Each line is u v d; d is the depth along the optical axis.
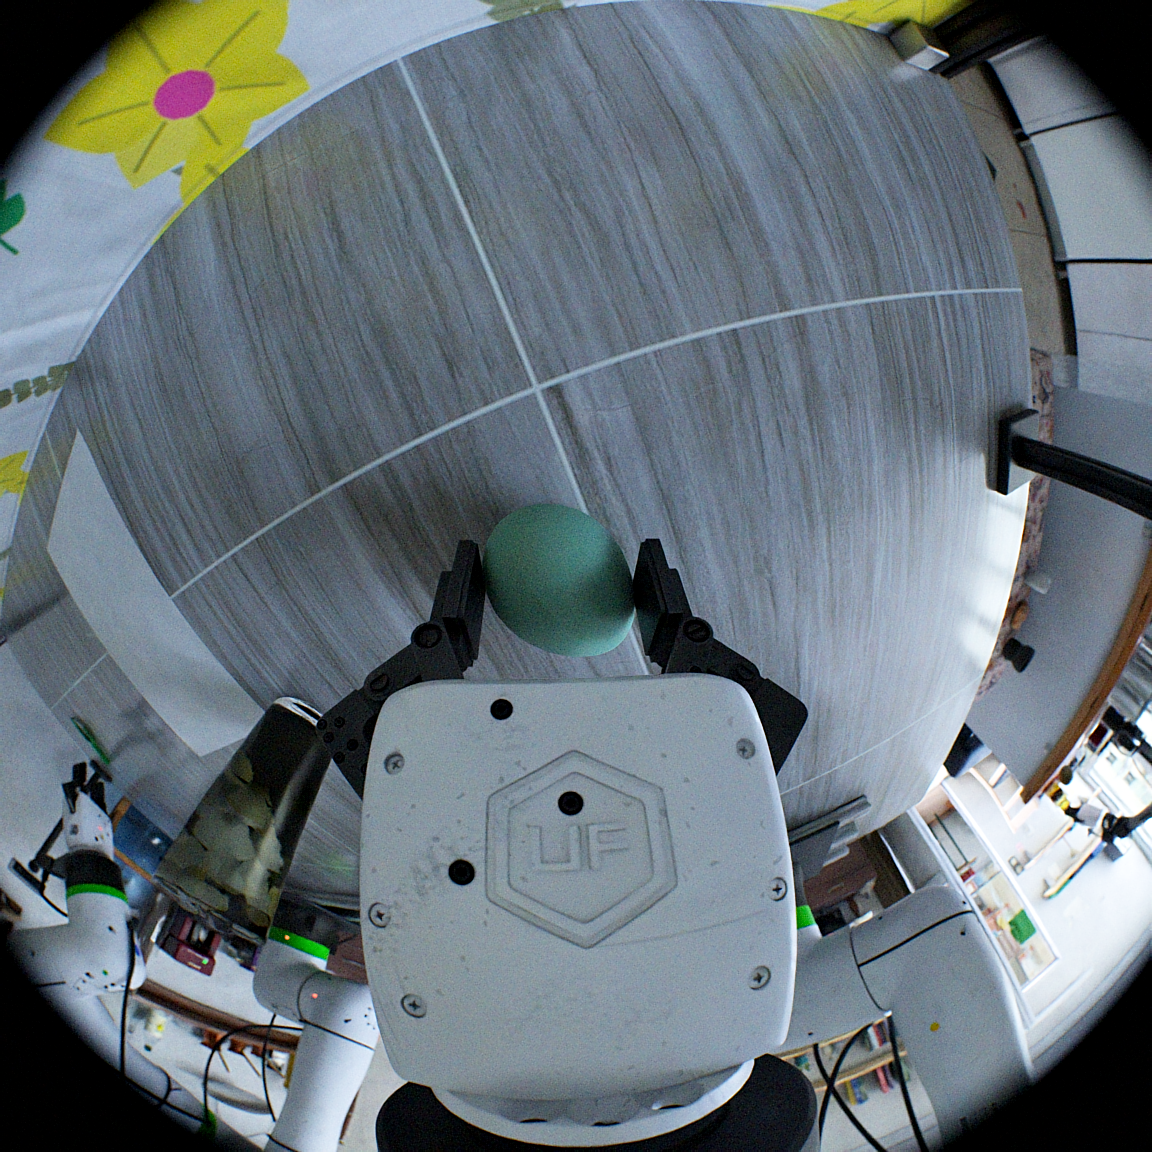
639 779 0.075
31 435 0.099
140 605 0.186
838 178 0.114
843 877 1.756
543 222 0.129
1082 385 0.394
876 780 0.344
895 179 0.109
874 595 0.220
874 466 0.182
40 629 0.188
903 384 0.162
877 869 1.783
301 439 0.158
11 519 0.121
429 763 0.074
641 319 0.149
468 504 0.179
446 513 0.180
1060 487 0.546
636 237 0.134
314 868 0.378
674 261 0.139
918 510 0.196
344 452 0.163
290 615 0.198
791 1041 0.157
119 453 0.140
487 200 0.122
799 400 0.166
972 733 1.143
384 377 0.151
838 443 0.176
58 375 0.094
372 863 0.056
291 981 0.282
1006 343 0.146
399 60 0.077
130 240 0.074
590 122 0.107
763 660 0.232
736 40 0.076
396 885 0.054
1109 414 0.318
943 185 0.104
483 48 0.080
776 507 0.189
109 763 0.304
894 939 0.182
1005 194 0.485
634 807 0.070
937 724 0.314
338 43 0.050
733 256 0.137
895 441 0.176
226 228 0.103
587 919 0.052
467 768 0.074
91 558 0.165
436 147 0.107
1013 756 0.816
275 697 0.225
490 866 0.059
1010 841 1.282
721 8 0.063
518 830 0.065
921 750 0.334
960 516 0.200
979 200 0.102
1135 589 0.316
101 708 0.244
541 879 0.058
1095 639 0.464
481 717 0.083
